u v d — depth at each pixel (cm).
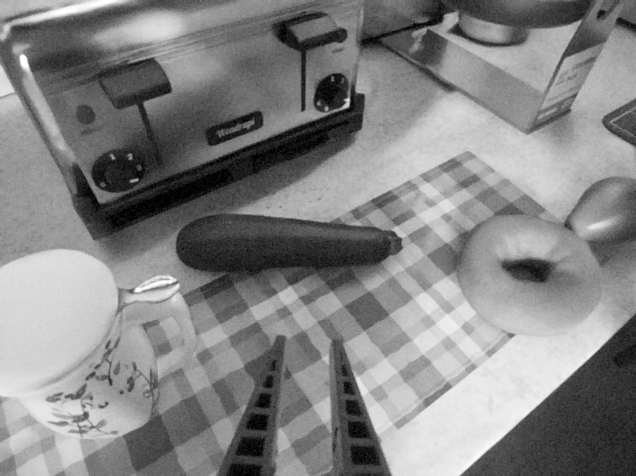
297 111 42.6
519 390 31.4
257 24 33.8
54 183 44.9
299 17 35.4
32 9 26.5
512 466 105.0
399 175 46.4
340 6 36.9
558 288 32.7
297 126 44.1
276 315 35.1
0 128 51.0
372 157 48.3
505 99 54.6
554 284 33.3
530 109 53.3
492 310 32.8
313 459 28.2
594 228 37.8
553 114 51.5
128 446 28.5
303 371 32.1
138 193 37.9
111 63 29.4
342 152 48.7
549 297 31.9
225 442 28.8
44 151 48.3
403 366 32.5
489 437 29.3
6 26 25.8
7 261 38.3
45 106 28.8
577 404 115.0
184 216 42.1
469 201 43.9
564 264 34.7
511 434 110.0
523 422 111.9
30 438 28.6
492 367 32.6
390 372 32.1
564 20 43.0
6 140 49.5
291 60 38.0
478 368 32.5
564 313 31.4
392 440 29.1
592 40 44.2
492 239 35.5
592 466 104.9
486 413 30.3
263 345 33.4
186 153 38.4
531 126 50.1
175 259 38.7
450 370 32.3
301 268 38.2
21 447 28.2
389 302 36.1
